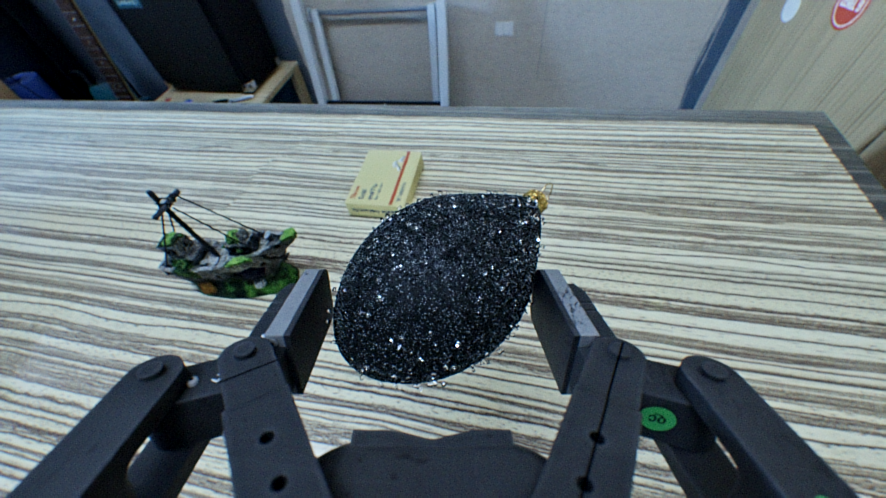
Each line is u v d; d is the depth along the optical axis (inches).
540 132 17.58
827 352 10.08
